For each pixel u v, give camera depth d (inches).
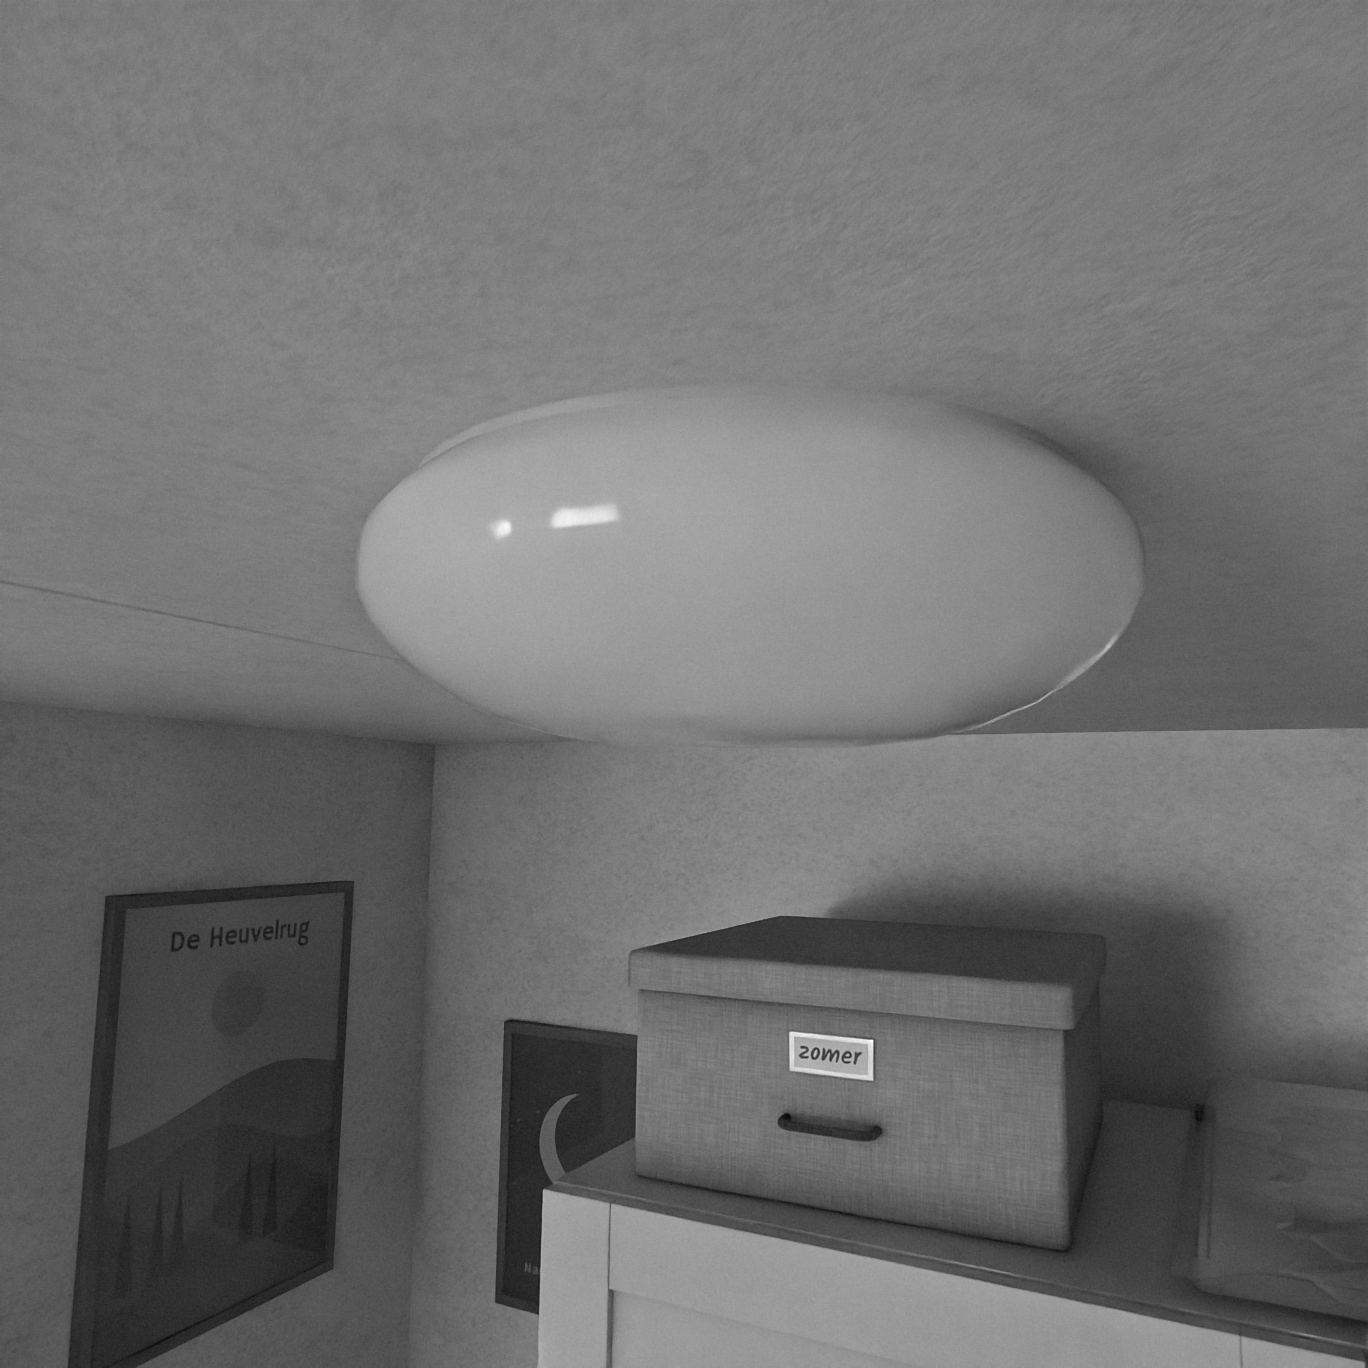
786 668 11.56
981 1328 30.84
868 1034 36.03
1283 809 49.70
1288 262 8.60
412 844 70.58
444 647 12.91
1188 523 16.14
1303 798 49.38
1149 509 15.46
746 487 10.37
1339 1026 47.80
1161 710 42.80
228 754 57.79
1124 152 7.23
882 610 10.99
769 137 7.14
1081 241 8.35
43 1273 47.91
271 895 59.02
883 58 6.38
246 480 14.85
